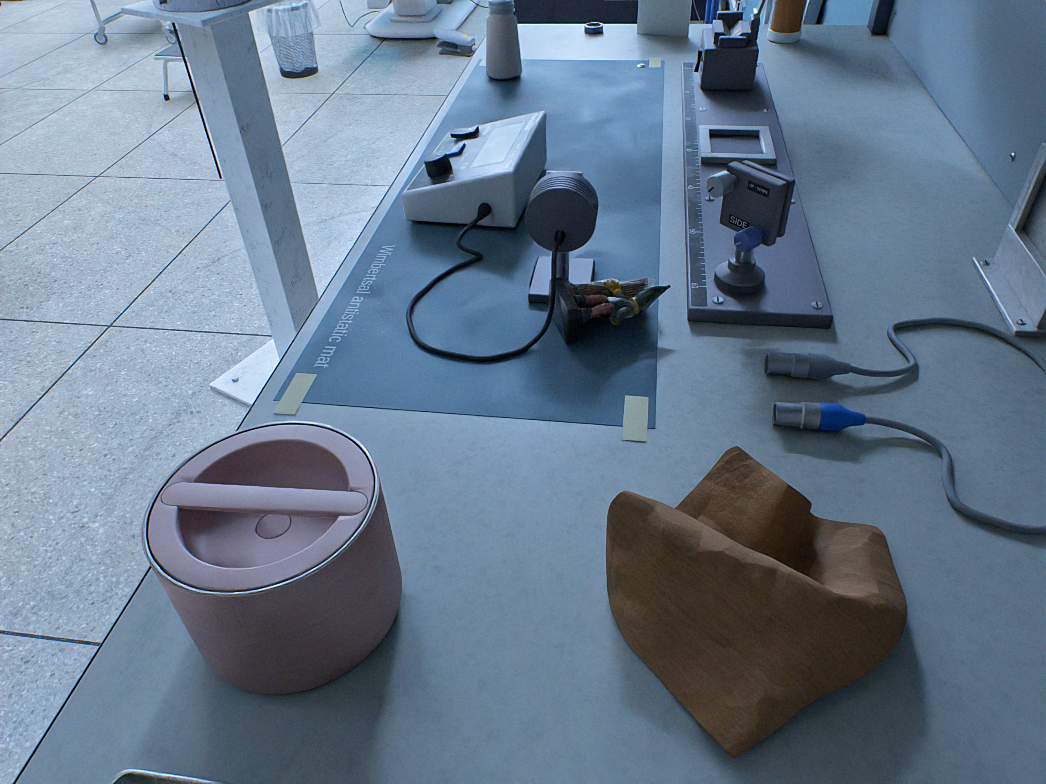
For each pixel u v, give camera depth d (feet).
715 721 1.268
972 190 2.749
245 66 5.119
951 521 1.608
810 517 1.595
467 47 13.675
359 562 1.256
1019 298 2.175
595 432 1.856
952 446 1.776
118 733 1.323
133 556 5.345
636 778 1.233
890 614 1.327
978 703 1.307
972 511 1.605
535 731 1.298
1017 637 1.399
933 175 2.852
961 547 1.557
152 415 6.495
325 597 1.224
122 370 6.995
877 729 1.280
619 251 2.509
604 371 2.033
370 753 1.280
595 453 1.801
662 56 4.043
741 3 12.322
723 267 2.251
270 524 1.346
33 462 6.108
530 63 4.030
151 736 1.316
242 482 1.417
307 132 11.265
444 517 1.668
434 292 2.360
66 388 6.822
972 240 2.482
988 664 1.361
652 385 1.981
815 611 1.296
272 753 1.286
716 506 1.572
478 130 2.937
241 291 7.959
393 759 1.271
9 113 12.365
